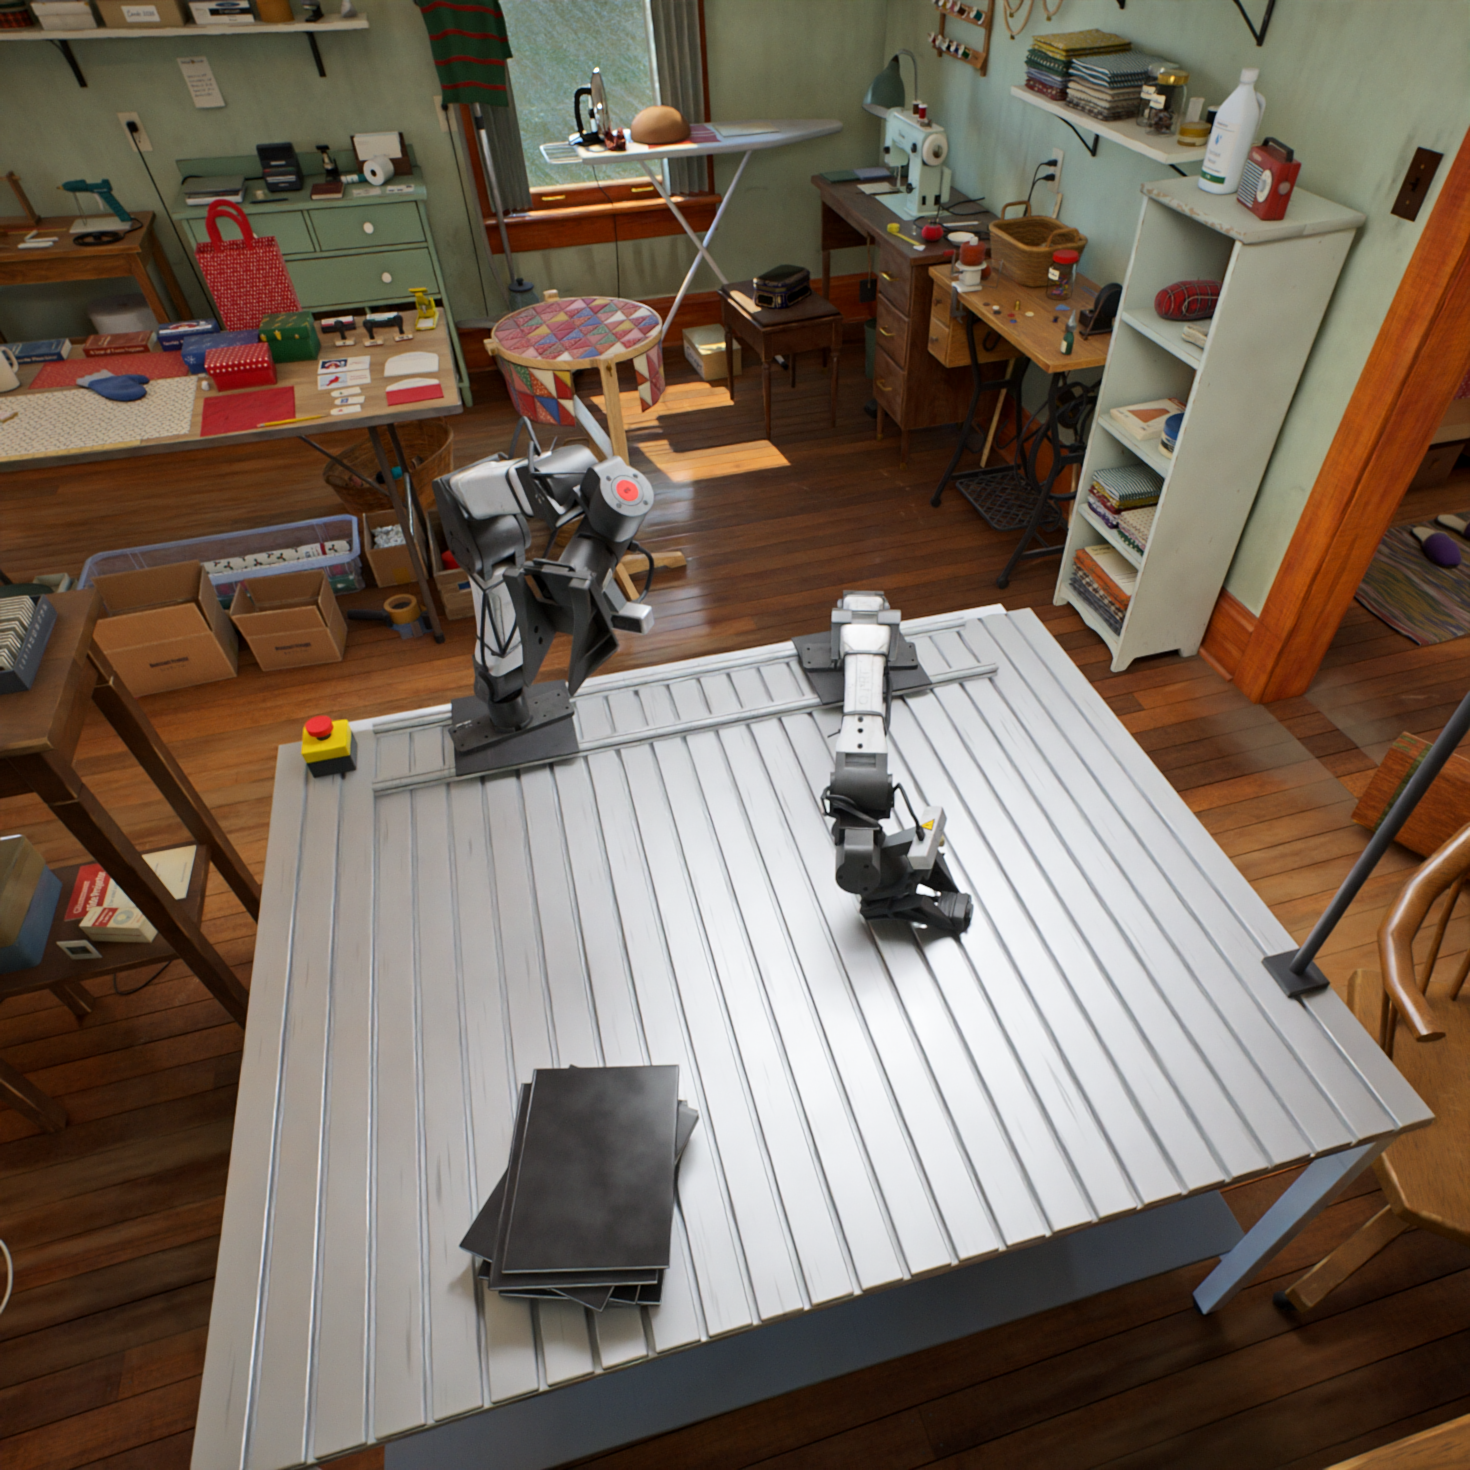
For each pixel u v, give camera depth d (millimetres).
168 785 1794
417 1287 1008
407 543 2876
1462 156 1913
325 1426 923
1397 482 2340
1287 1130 1112
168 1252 1789
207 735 2786
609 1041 1205
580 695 1657
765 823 1456
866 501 3645
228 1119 1972
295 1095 1160
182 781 1813
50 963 1721
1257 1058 1176
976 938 1305
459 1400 936
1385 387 2170
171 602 2958
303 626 2899
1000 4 3284
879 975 1267
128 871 1551
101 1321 1711
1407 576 3233
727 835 1441
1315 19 2177
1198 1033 1200
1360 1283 1723
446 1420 936
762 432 4054
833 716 1622
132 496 3753
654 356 2689
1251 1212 1810
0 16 3266
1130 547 2722
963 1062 1178
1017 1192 1068
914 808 1473
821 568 3334
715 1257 1025
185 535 3551
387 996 1255
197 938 1718
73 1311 1724
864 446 3952
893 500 3647
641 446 3985
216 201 2670
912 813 1180
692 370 4505
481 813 1479
